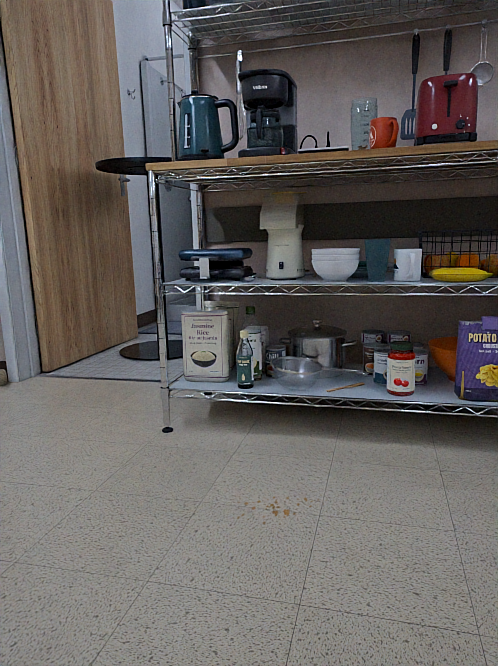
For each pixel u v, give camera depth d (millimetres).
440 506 1259
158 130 3989
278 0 1635
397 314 1962
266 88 1511
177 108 4339
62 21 2622
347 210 1918
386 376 1705
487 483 1368
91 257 2901
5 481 1446
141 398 2147
